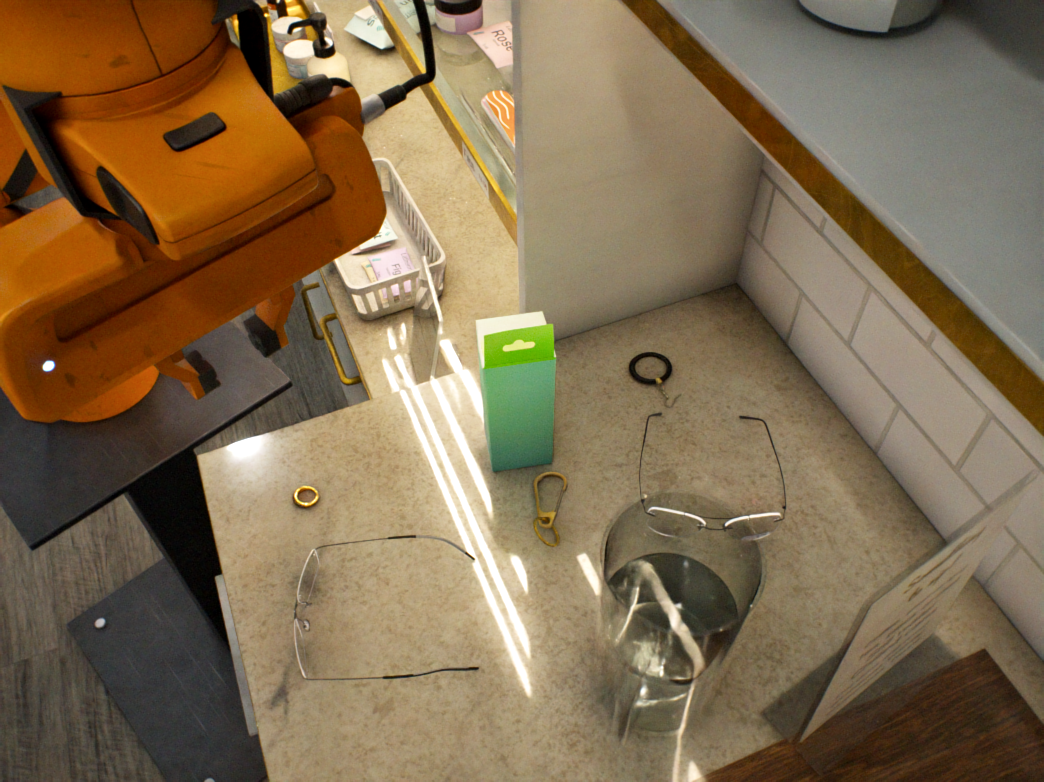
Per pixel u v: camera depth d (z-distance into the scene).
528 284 0.873
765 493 0.826
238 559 0.794
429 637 0.745
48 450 1.064
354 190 0.455
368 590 0.773
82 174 0.335
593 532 0.804
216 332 1.178
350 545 0.800
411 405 0.898
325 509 0.824
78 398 0.410
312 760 0.685
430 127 1.445
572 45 0.697
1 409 1.104
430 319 1.012
